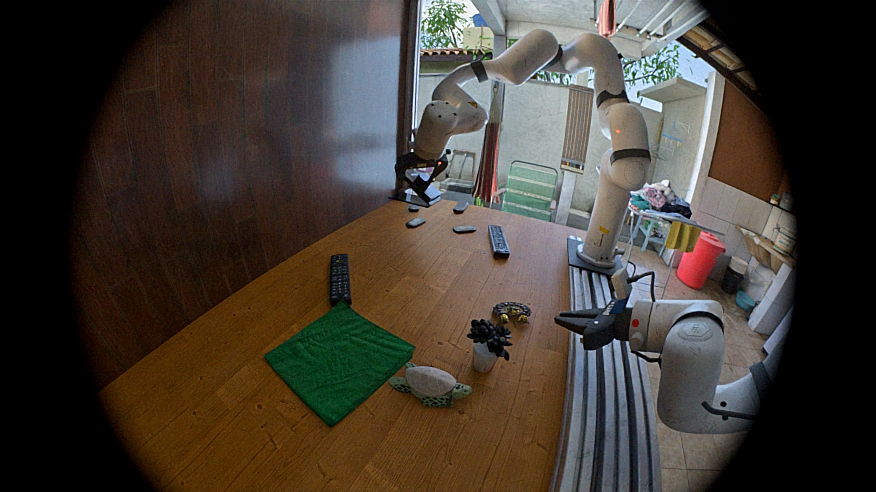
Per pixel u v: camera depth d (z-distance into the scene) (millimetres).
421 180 717
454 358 426
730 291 1951
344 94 690
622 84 426
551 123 3824
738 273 1832
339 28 558
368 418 317
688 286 2165
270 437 259
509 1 1857
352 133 784
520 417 322
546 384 371
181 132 313
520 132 4120
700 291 2065
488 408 339
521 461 259
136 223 273
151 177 283
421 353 433
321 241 774
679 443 780
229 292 507
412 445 285
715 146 1738
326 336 443
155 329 325
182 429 219
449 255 734
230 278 505
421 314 522
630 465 208
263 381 339
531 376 388
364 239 796
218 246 461
